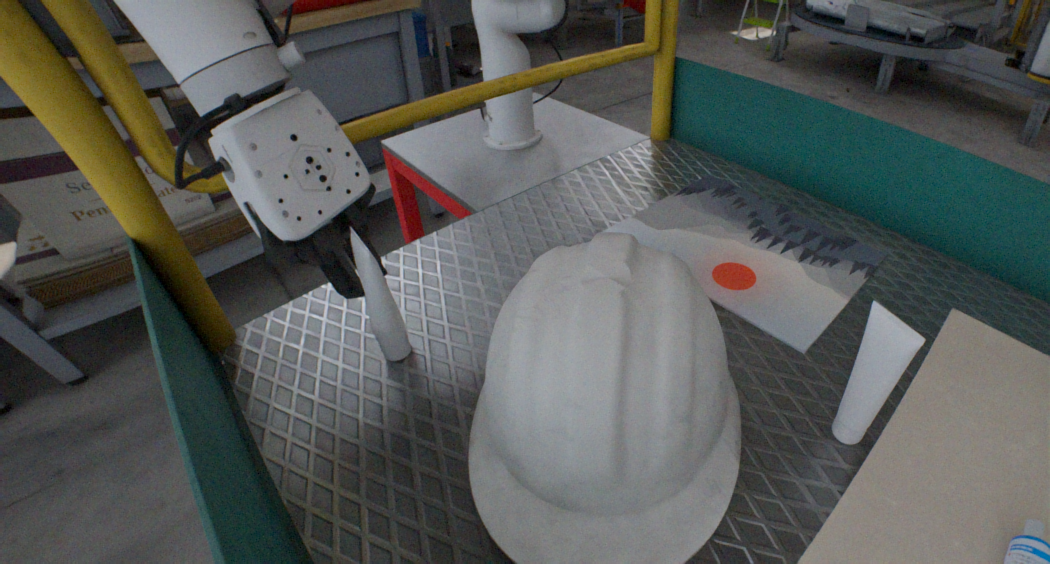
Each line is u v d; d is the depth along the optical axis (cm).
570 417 30.4
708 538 34.6
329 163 38.5
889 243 66.8
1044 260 56.7
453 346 48.6
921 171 63.4
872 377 37.2
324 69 147.9
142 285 32.2
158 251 38.1
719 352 37.2
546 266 37.6
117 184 34.2
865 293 58.1
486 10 87.0
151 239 37.4
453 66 271.2
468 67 291.7
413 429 40.8
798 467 40.0
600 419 30.3
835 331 52.9
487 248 61.6
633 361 32.0
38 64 29.2
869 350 37.1
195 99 31.3
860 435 40.9
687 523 34.5
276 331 48.2
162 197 134.4
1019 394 46.1
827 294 57.1
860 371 38.2
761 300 55.8
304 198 36.3
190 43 29.5
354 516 34.1
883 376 36.5
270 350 46.1
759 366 48.7
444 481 37.3
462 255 60.3
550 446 31.8
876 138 65.8
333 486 35.7
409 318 51.3
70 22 29.7
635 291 35.5
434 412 42.3
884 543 34.5
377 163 196.1
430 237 62.9
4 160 108.4
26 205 113.9
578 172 78.1
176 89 252.6
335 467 37.1
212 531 19.5
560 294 35.3
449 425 41.4
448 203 91.9
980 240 61.6
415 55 166.7
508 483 35.6
